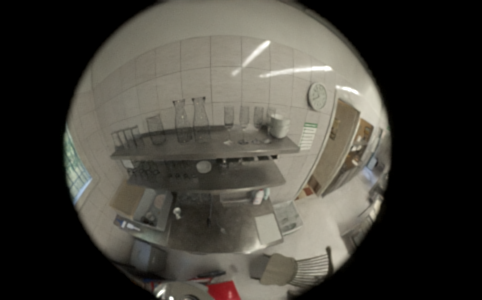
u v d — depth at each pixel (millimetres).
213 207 1025
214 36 412
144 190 989
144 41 322
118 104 549
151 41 343
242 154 537
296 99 668
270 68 550
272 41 427
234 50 481
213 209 1003
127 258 415
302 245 960
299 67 521
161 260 725
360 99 551
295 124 785
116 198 749
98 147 584
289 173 1109
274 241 649
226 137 666
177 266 781
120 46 251
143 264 428
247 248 630
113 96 494
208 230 794
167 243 609
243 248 633
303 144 899
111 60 291
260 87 628
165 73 520
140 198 879
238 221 880
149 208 879
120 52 290
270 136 679
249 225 833
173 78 551
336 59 380
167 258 860
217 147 565
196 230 783
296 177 1173
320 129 817
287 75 569
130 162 884
